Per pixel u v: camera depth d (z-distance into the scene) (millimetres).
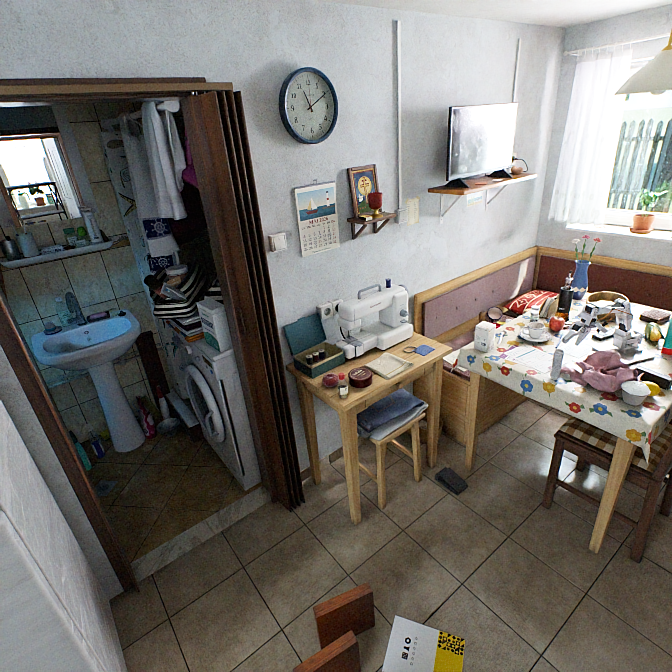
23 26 1064
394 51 1768
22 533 919
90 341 2430
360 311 1836
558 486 2101
